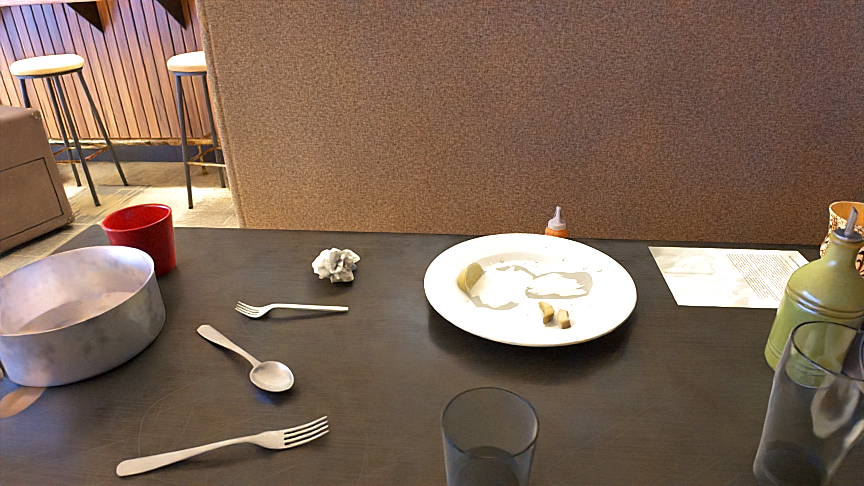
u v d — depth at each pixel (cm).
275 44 127.1
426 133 133.6
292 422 54.7
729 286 75.9
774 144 126.9
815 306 54.1
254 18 125.0
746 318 69.1
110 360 61.0
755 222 137.0
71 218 267.1
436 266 77.3
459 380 59.9
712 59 119.5
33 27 323.7
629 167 133.3
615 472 48.6
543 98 127.1
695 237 140.8
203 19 125.9
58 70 265.6
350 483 48.1
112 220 79.4
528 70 124.5
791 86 120.3
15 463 49.7
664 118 126.7
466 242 83.4
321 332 68.0
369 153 137.4
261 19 125.0
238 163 142.1
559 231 127.7
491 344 65.5
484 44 122.9
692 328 67.5
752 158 129.1
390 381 59.9
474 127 131.9
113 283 74.9
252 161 141.5
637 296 74.2
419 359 63.2
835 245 53.2
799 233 137.2
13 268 233.9
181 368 62.1
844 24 113.6
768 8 113.8
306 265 83.1
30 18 321.3
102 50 327.0
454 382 59.7
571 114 128.3
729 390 57.6
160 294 69.9
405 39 124.1
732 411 54.8
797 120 123.7
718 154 129.5
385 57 126.2
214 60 130.1
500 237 85.0
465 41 123.0
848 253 52.7
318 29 124.8
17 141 237.3
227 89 132.9
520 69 124.6
